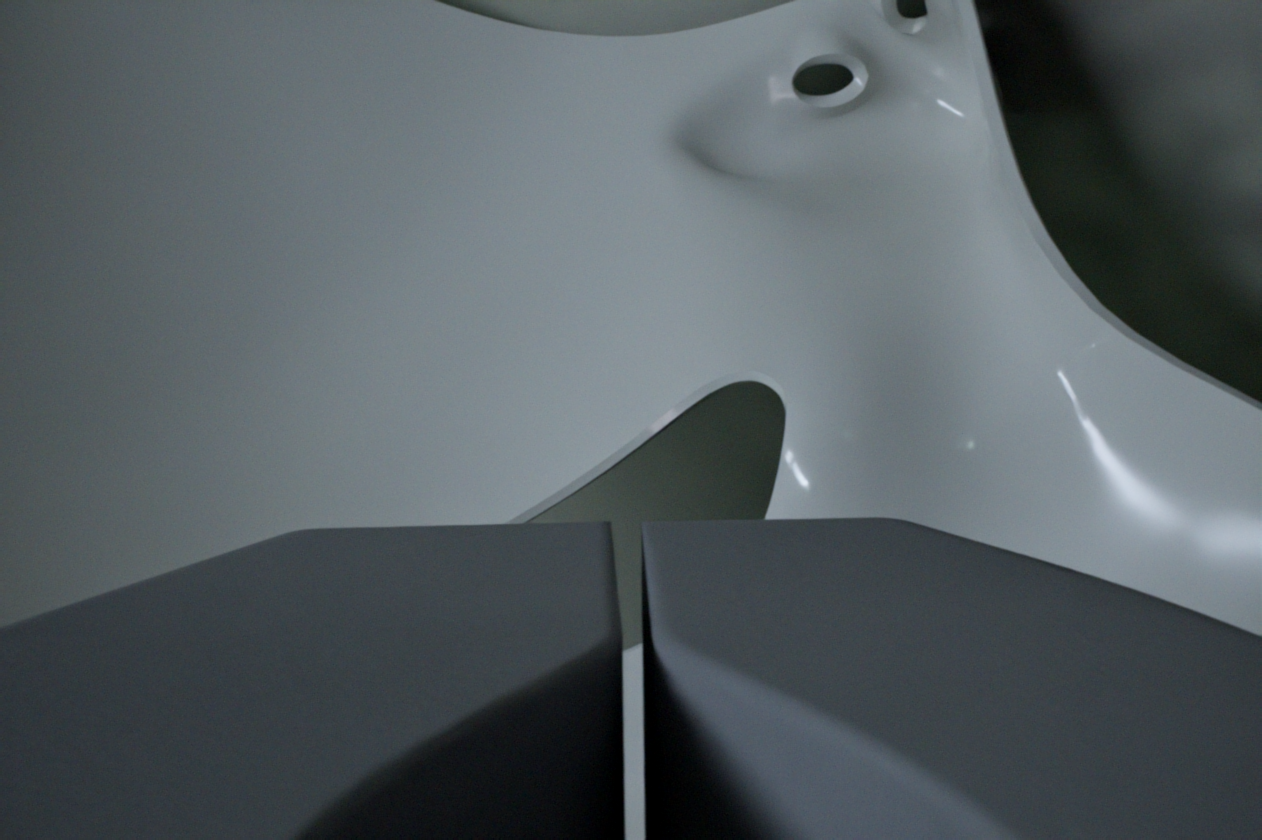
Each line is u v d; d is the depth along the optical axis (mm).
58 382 227
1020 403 212
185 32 244
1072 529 208
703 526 104
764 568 94
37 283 230
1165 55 242
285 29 247
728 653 80
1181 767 67
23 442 223
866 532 102
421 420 232
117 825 63
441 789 71
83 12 241
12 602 211
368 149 245
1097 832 62
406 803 69
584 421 225
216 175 241
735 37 247
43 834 63
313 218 242
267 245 240
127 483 225
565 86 248
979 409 212
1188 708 72
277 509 227
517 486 224
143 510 224
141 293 234
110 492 224
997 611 86
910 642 81
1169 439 204
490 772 74
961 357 215
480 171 245
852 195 239
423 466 229
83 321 231
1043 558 208
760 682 76
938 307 220
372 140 245
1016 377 213
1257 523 198
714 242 232
